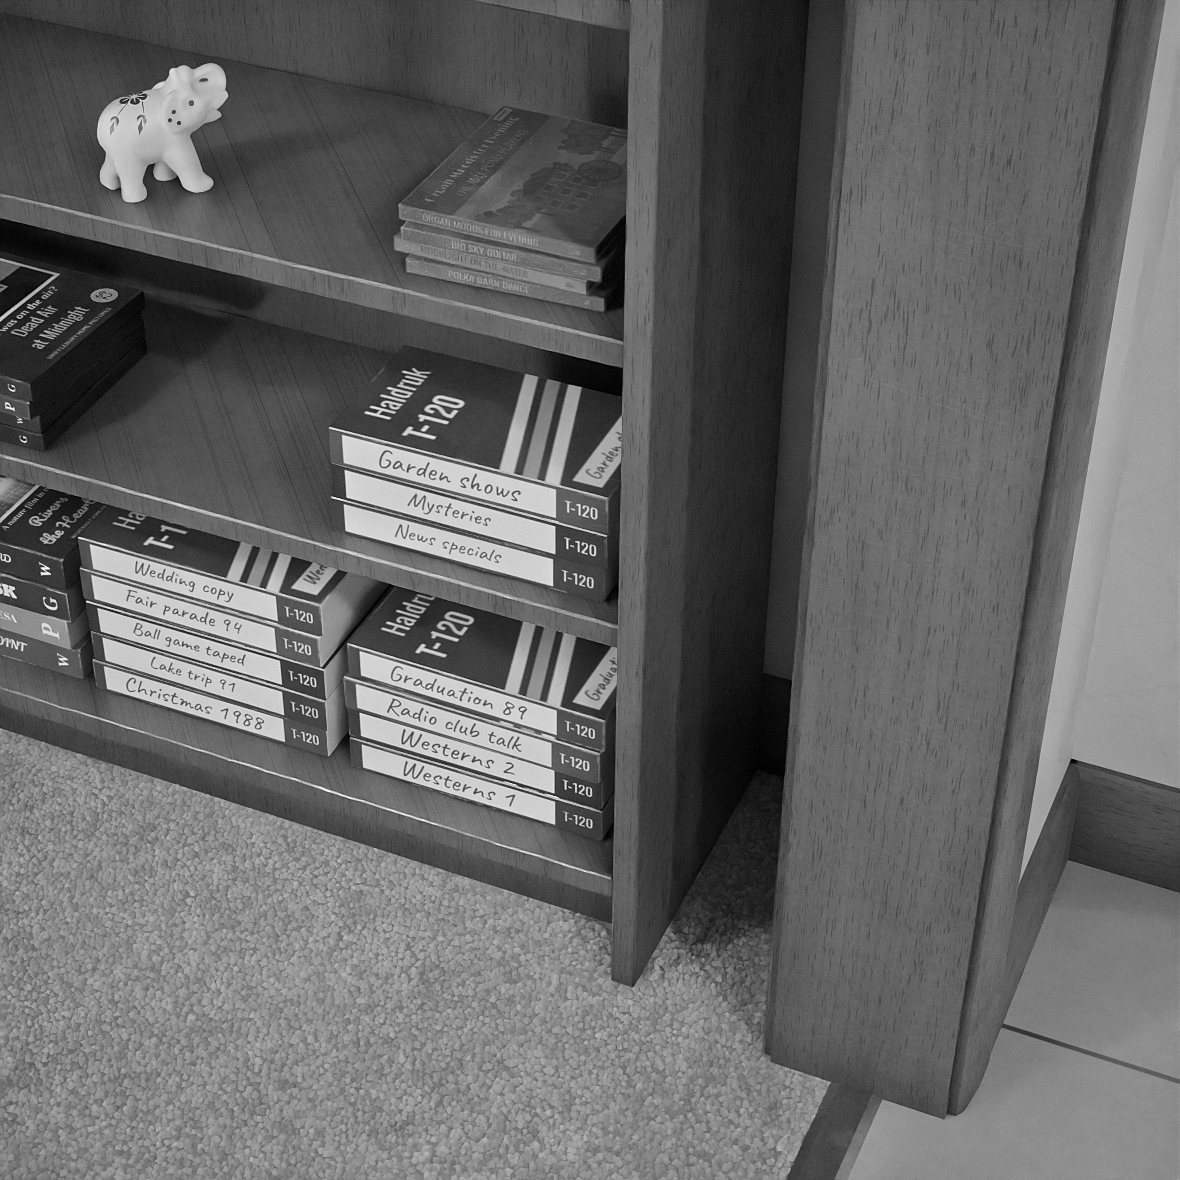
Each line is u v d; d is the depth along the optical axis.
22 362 1.591
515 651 1.597
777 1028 1.564
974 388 1.222
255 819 1.766
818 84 1.476
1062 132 1.121
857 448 1.273
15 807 1.773
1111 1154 1.528
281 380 1.680
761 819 1.770
